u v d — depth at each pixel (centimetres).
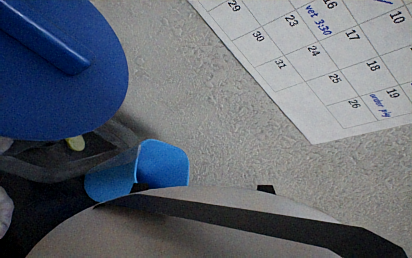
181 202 7.0
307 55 36.1
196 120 48.0
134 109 50.3
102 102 22.2
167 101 47.2
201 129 48.9
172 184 41.6
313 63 36.5
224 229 6.8
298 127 42.8
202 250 6.2
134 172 36.3
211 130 48.4
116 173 38.7
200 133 49.5
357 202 49.3
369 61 34.6
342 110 39.3
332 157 45.0
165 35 40.2
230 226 5.4
